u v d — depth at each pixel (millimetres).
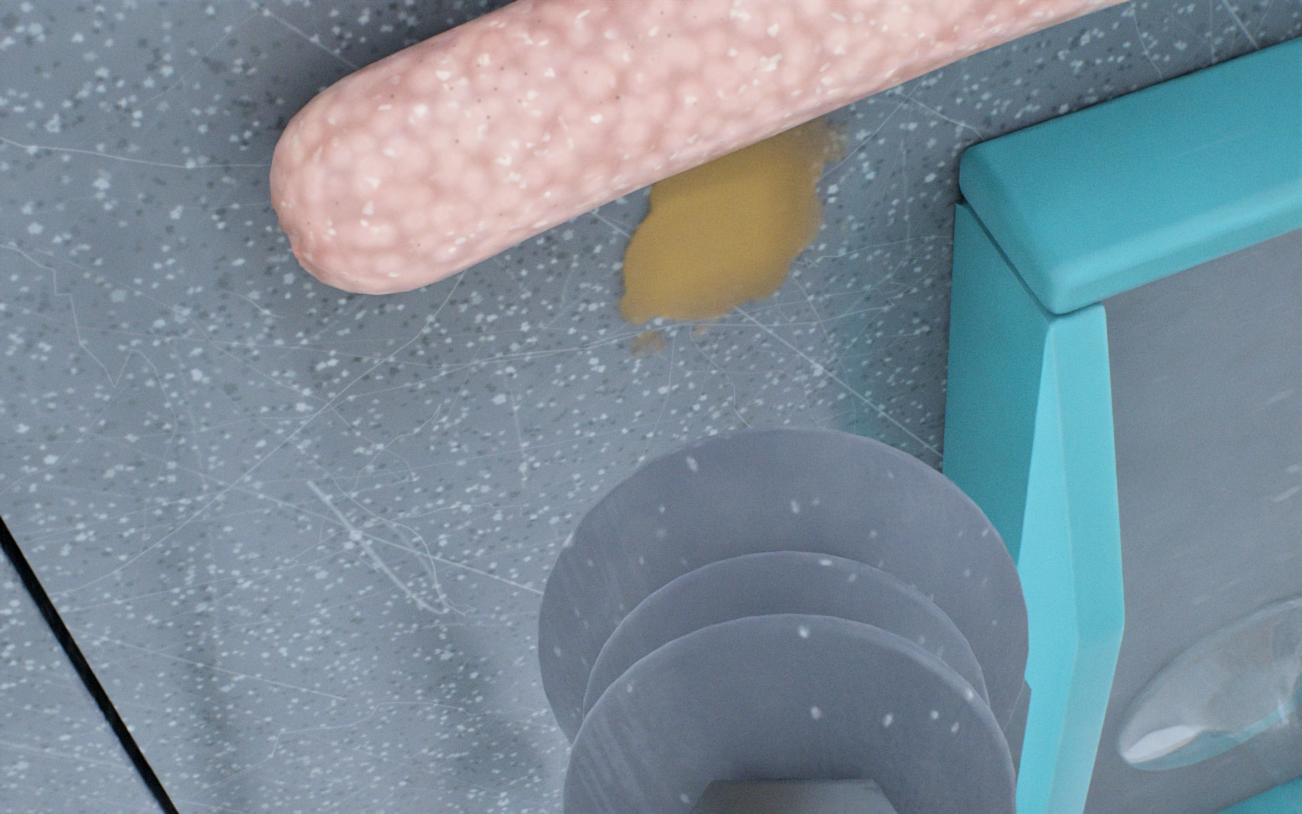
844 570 77
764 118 206
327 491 267
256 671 294
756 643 72
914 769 72
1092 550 273
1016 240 249
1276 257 297
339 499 269
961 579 83
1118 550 275
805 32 200
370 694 311
